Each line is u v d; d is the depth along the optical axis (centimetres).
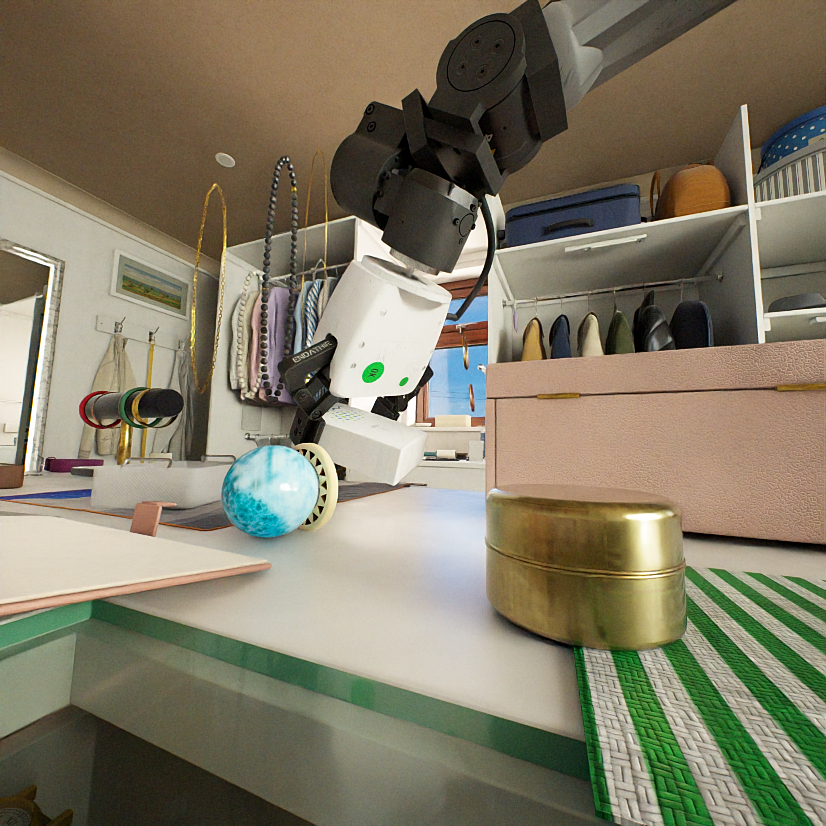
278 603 14.4
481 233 211.1
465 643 11.7
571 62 22.2
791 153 142.8
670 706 8.8
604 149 177.9
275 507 22.3
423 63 139.8
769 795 6.5
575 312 207.2
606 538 11.2
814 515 23.4
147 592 15.2
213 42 134.0
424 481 168.9
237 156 186.9
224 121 166.7
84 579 12.0
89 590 11.4
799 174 134.6
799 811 6.2
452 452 208.3
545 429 30.5
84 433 217.4
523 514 12.5
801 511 23.6
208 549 18.9
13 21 128.5
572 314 207.7
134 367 246.1
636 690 9.3
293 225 51.5
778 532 24.0
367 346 27.6
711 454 25.8
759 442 24.8
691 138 170.7
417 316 28.8
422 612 13.9
